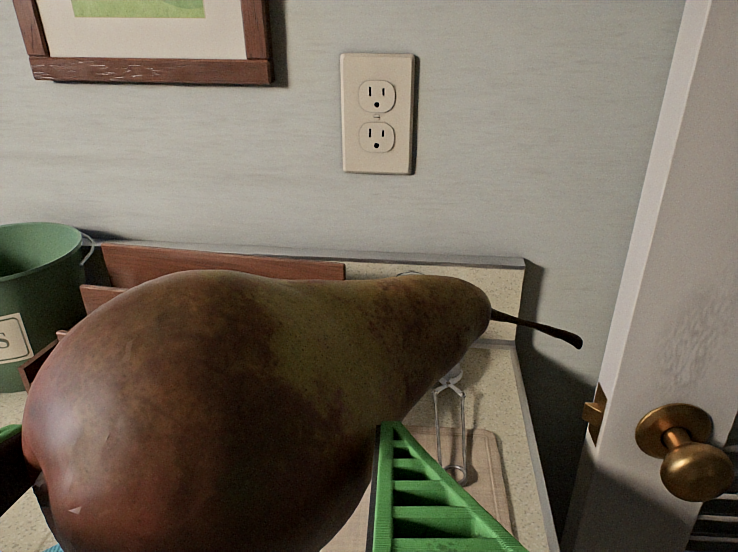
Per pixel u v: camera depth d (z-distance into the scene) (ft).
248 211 1.961
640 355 1.488
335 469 0.332
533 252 1.920
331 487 0.330
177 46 1.687
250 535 0.299
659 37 1.582
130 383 0.294
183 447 0.287
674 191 1.280
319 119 1.788
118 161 1.926
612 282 1.941
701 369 1.495
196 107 1.811
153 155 1.903
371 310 0.427
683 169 1.256
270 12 1.658
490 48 1.640
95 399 0.293
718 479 1.401
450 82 1.695
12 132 1.918
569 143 1.741
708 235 1.323
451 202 1.869
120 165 1.932
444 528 0.250
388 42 1.662
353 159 1.811
